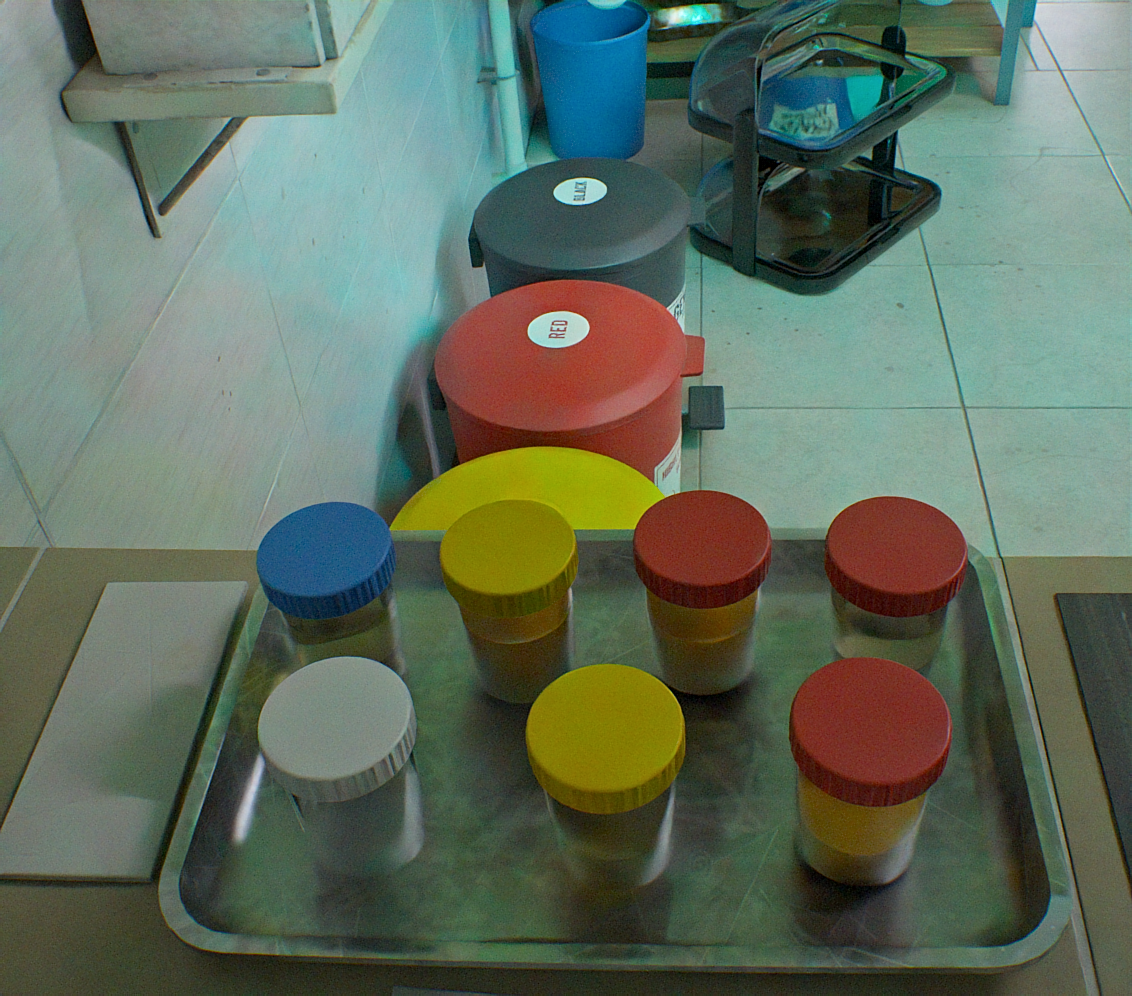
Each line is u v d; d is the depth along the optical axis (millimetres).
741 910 392
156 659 484
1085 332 2061
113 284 820
